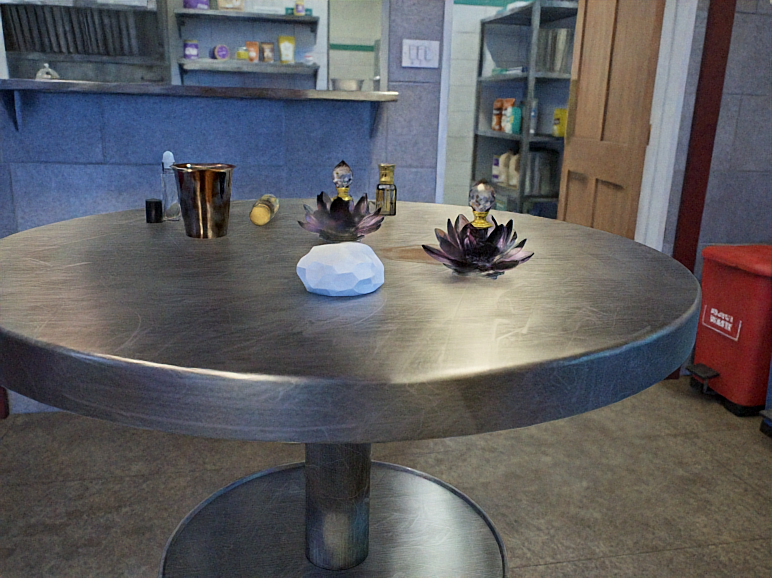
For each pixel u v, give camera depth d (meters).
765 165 2.789
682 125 2.663
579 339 0.434
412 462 2.199
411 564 0.778
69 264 0.583
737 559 1.771
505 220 0.881
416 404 0.374
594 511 1.963
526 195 4.669
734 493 2.079
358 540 0.766
